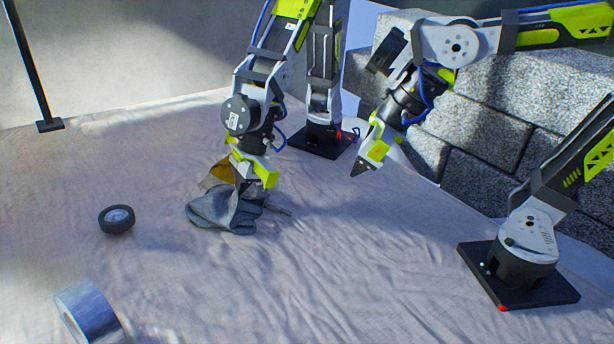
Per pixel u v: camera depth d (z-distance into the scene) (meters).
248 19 2.508
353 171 0.655
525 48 0.499
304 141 1.037
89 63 2.109
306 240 0.750
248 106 0.645
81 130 1.056
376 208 0.842
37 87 0.997
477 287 0.677
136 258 0.692
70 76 2.088
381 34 2.550
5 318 0.586
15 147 0.970
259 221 0.788
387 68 0.586
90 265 0.675
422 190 0.905
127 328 0.580
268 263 0.697
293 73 2.922
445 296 0.657
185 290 0.641
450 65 0.542
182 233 0.749
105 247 0.710
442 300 0.650
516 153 2.046
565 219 1.940
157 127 1.092
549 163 0.606
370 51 2.839
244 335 0.579
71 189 0.844
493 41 0.512
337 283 0.668
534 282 0.673
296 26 0.698
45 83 2.039
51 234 0.731
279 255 0.714
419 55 0.544
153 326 0.585
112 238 0.730
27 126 1.059
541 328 0.617
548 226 0.602
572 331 0.616
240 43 2.556
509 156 2.080
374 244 0.750
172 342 0.565
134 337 0.569
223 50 2.512
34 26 1.900
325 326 0.598
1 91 1.951
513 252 0.640
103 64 2.150
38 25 1.907
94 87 2.181
